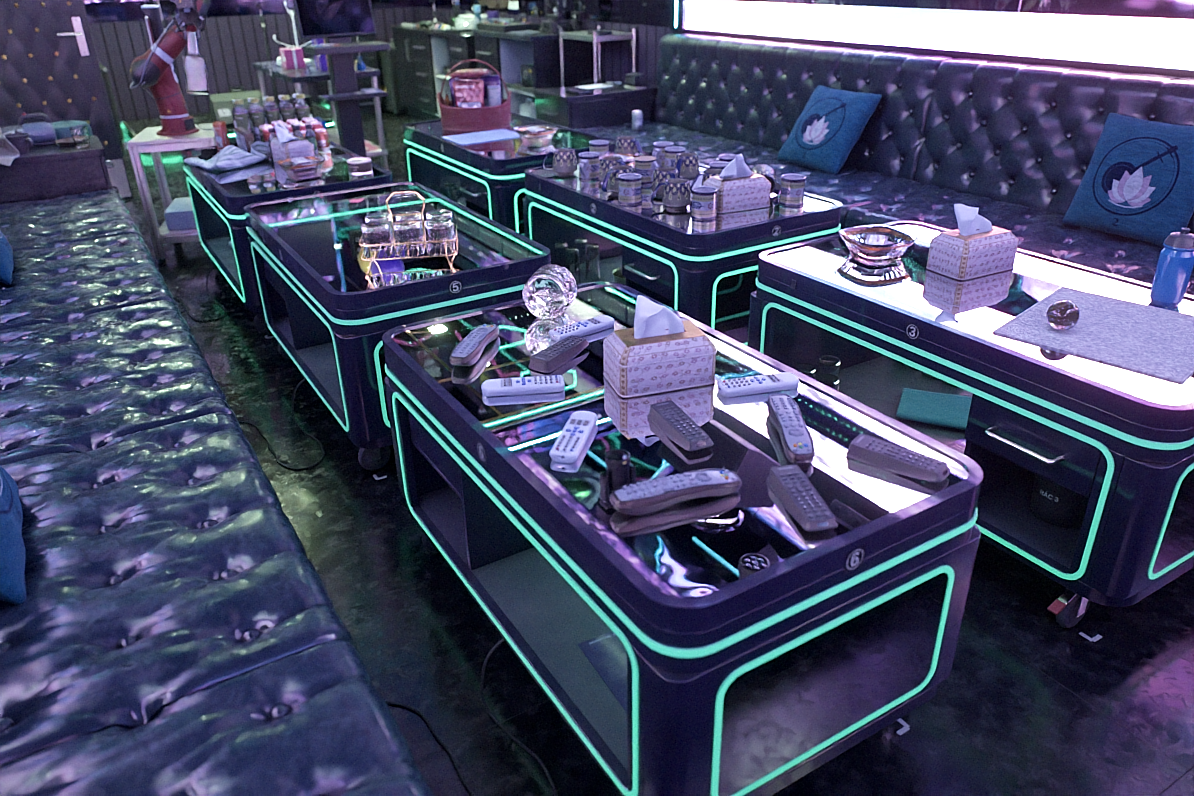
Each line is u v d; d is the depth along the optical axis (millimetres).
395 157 7008
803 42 4787
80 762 1199
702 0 5402
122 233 3603
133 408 2170
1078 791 1611
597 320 2091
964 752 1695
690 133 5301
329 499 2550
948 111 3945
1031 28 3688
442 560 2278
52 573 1577
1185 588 2111
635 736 1354
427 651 1978
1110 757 1677
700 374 1786
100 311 2800
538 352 1911
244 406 3102
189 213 4626
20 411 2176
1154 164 3107
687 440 1556
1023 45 3736
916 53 4196
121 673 1344
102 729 1271
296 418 3011
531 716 1801
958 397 2624
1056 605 1935
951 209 3631
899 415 2538
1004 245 2353
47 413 2153
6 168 4092
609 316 2113
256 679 1330
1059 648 1940
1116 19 3394
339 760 1193
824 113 4345
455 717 1804
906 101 4114
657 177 3201
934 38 4092
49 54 5401
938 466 1459
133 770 1183
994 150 3794
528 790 1641
